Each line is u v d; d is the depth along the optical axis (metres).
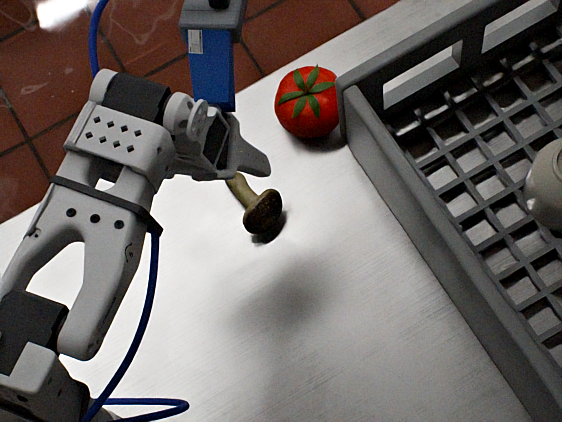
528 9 0.941
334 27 1.955
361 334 0.857
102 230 0.601
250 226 0.872
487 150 0.888
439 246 0.796
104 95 0.632
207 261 0.890
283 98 0.888
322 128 0.891
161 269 0.891
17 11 2.026
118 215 0.604
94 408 0.607
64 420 0.603
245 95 0.939
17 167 1.917
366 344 0.854
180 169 0.698
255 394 0.848
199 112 0.630
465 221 0.875
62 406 0.599
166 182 0.917
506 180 0.878
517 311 0.840
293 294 0.873
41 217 0.606
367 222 0.888
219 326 0.870
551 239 0.857
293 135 0.921
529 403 0.801
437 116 0.902
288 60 1.941
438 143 0.894
